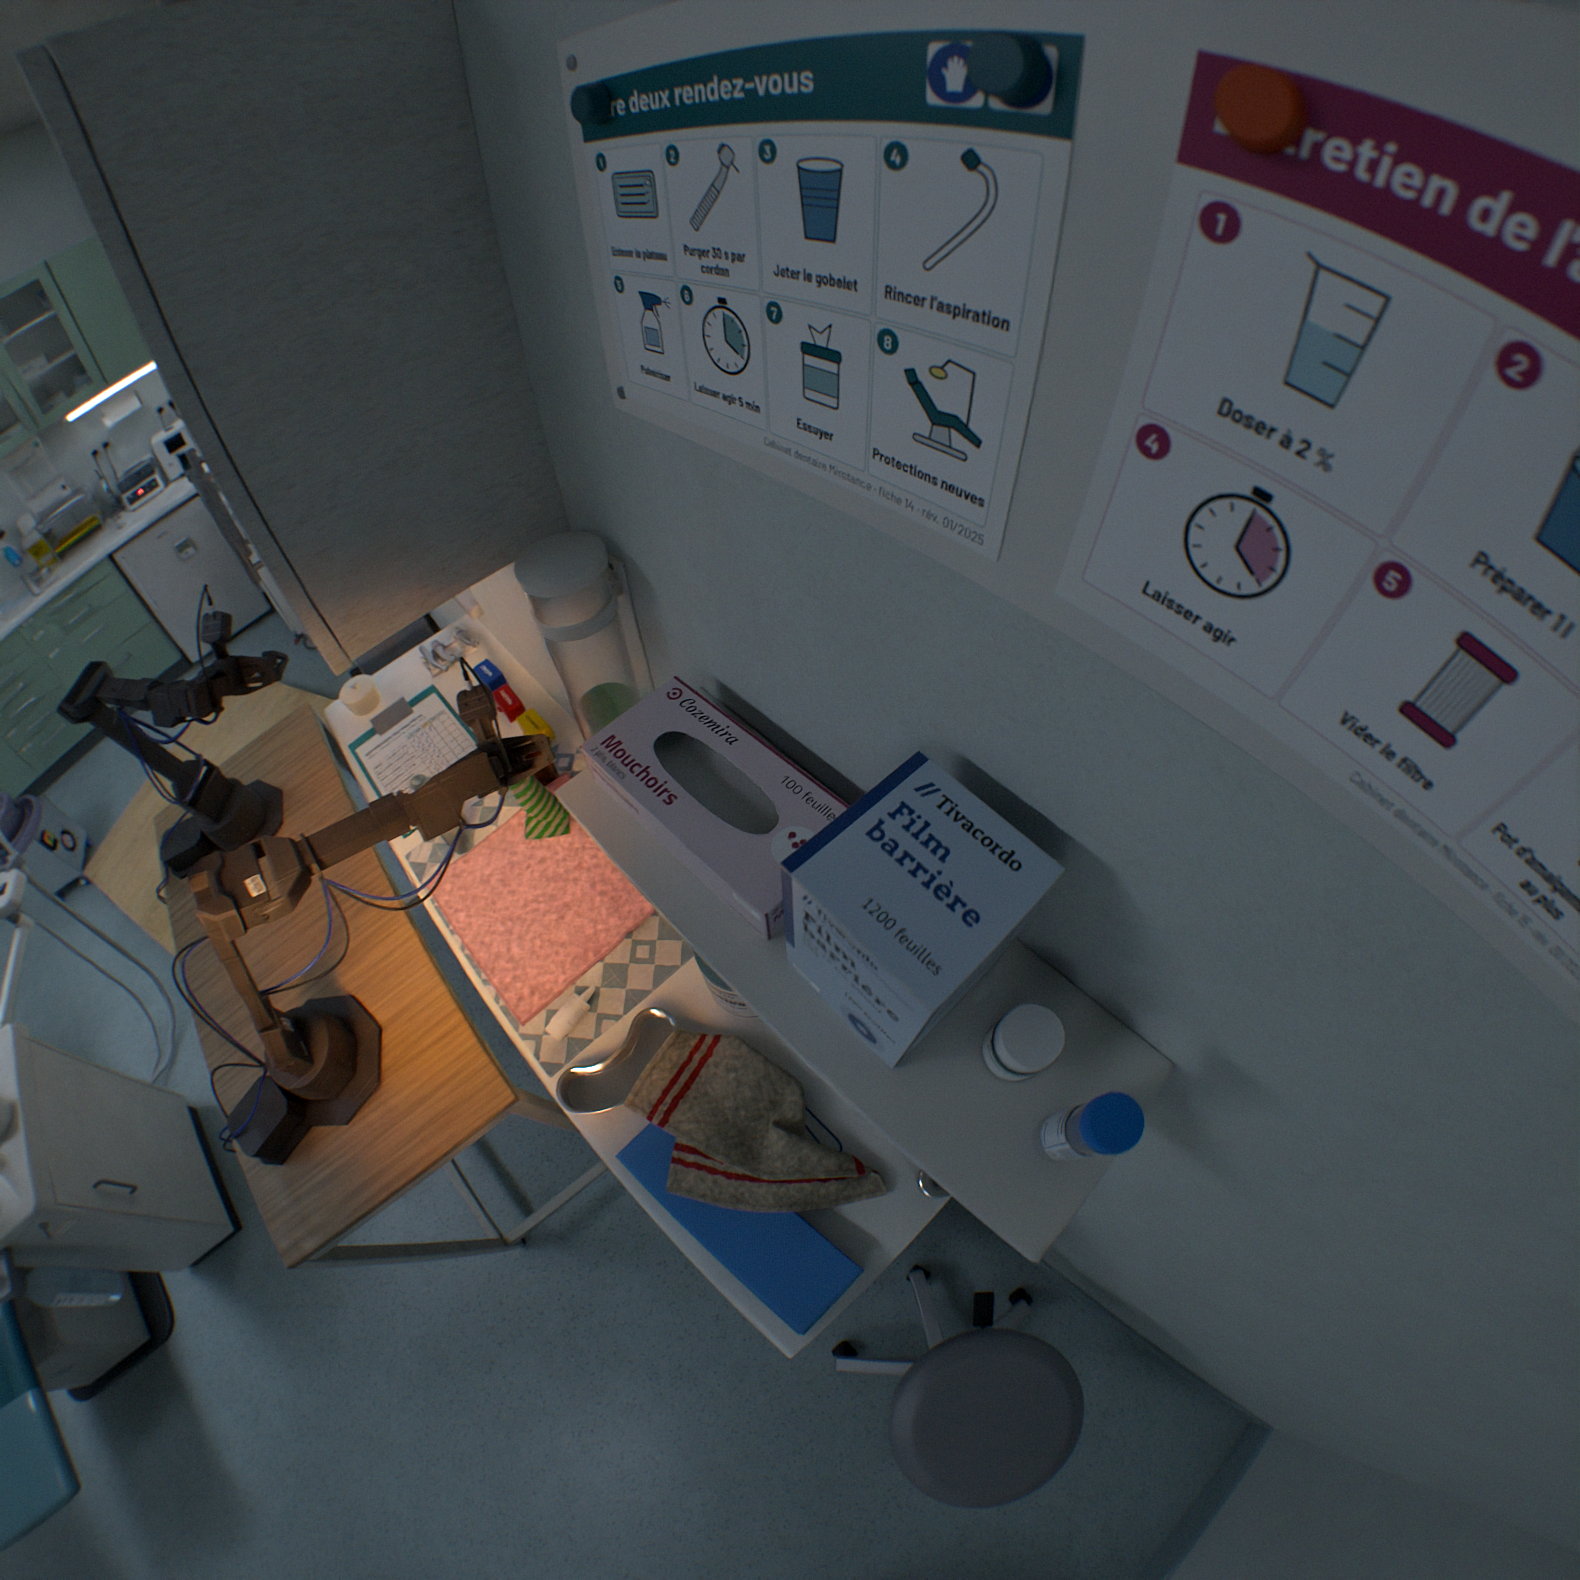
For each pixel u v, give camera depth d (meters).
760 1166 0.729
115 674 2.308
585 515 0.616
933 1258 1.316
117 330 1.649
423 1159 0.717
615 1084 0.825
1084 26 0.111
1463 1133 0.220
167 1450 0.758
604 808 0.565
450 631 1.409
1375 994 0.243
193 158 0.219
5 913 0.959
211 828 0.945
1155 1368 1.064
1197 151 0.119
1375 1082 0.264
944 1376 0.779
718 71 0.196
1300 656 0.193
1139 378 0.181
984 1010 0.450
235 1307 1.083
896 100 0.166
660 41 0.199
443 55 0.281
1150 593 0.229
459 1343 1.145
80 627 2.053
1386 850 0.199
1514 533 0.112
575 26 0.226
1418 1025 0.226
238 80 0.204
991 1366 0.782
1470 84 0.059
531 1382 1.102
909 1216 0.715
